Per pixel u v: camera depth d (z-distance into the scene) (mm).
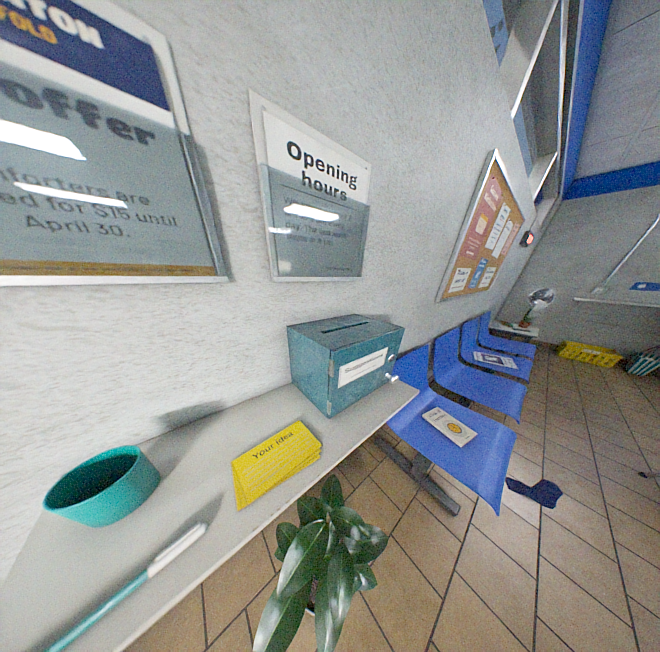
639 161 1766
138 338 253
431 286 820
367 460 994
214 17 185
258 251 303
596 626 542
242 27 198
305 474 272
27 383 208
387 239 496
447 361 1313
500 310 2972
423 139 427
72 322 210
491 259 1237
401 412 896
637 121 1323
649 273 1942
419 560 655
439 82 389
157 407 307
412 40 317
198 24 181
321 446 316
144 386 282
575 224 2203
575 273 2305
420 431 812
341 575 355
